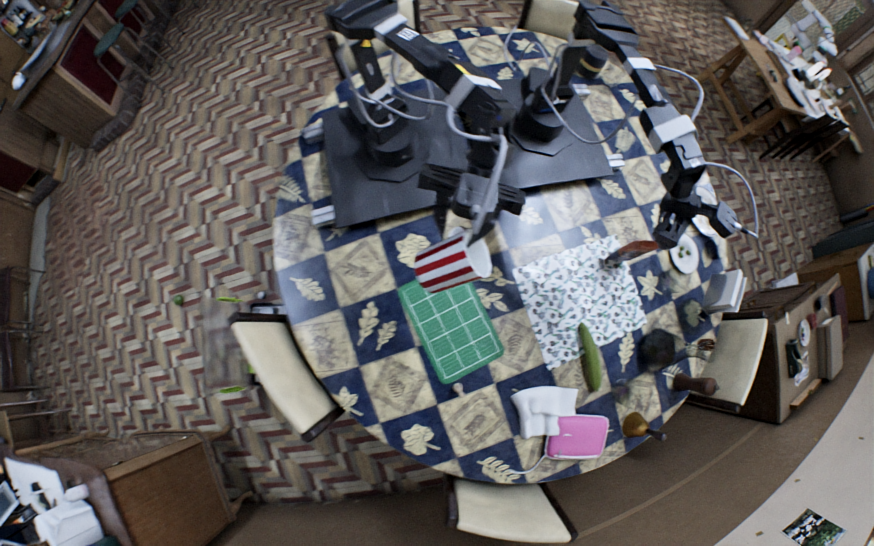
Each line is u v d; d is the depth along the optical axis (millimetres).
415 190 809
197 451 1139
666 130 360
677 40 1896
